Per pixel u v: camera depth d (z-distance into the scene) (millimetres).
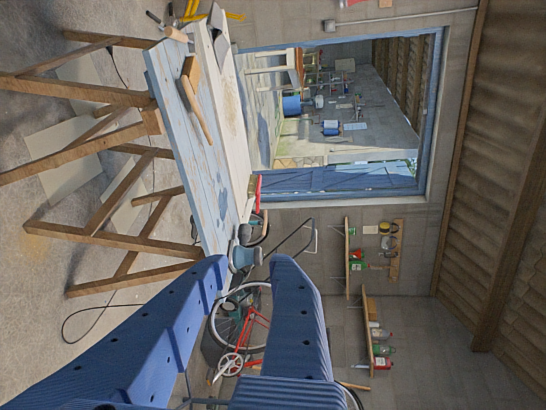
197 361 3163
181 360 97
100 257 1904
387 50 10445
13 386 1365
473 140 3131
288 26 2879
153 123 1017
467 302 3863
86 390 72
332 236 4013
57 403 68
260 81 6517
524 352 3257
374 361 3568
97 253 1881
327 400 58
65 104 1684
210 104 1386
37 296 1486
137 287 2247
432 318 4075
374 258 4115
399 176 3966
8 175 1286
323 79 11974
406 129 8088
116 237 1420
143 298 2313
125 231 2137
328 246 4101
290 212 3899
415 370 3615
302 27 2871
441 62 2992
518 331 3308
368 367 3704
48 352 1530
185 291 103
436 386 3455
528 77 2549
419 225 3786
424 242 3901
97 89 1070
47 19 1591
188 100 1128
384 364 3526
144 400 80
